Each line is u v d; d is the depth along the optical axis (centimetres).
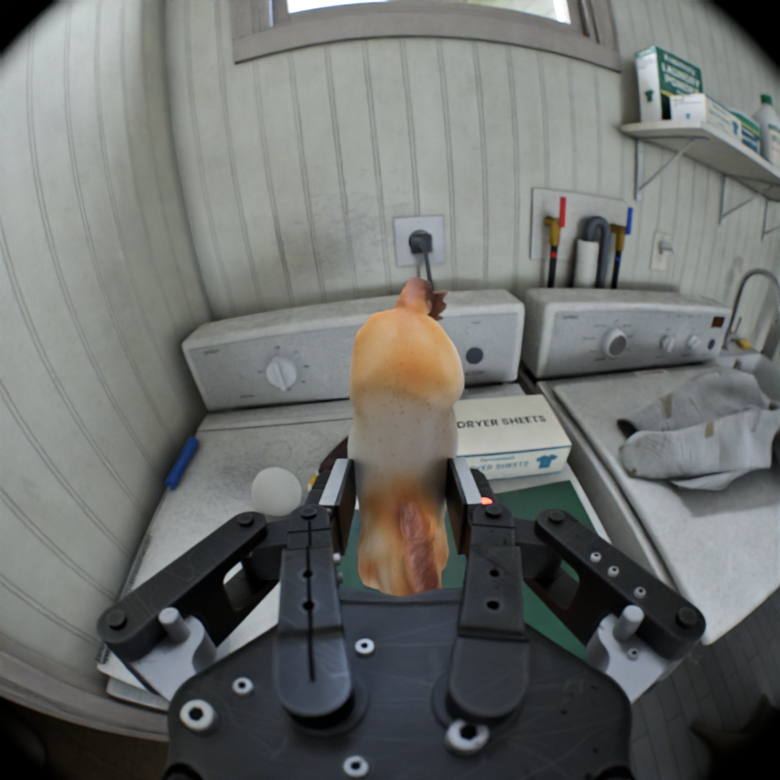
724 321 56.7
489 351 60.8
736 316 79.8
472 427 46.7
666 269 72.1
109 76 25.1
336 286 75.5
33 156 18.2
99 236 35.5
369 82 48.7
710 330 58.4
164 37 33.3
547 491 42.0
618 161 56.1
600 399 54.1
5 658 9.7
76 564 26.8
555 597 7.4
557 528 7.8
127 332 44.6
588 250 64.9
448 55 44.7
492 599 5.3
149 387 50.4
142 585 5.6
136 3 19.7
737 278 70.9
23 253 21.5
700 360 64.0
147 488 46.2
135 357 46.8
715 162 44.2
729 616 17.3
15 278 20.9
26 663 12.0
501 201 64.7
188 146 52.5
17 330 22.2
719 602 19.4
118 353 42.3
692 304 56.1
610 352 58.9
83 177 28.9
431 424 12.6
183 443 59.8
